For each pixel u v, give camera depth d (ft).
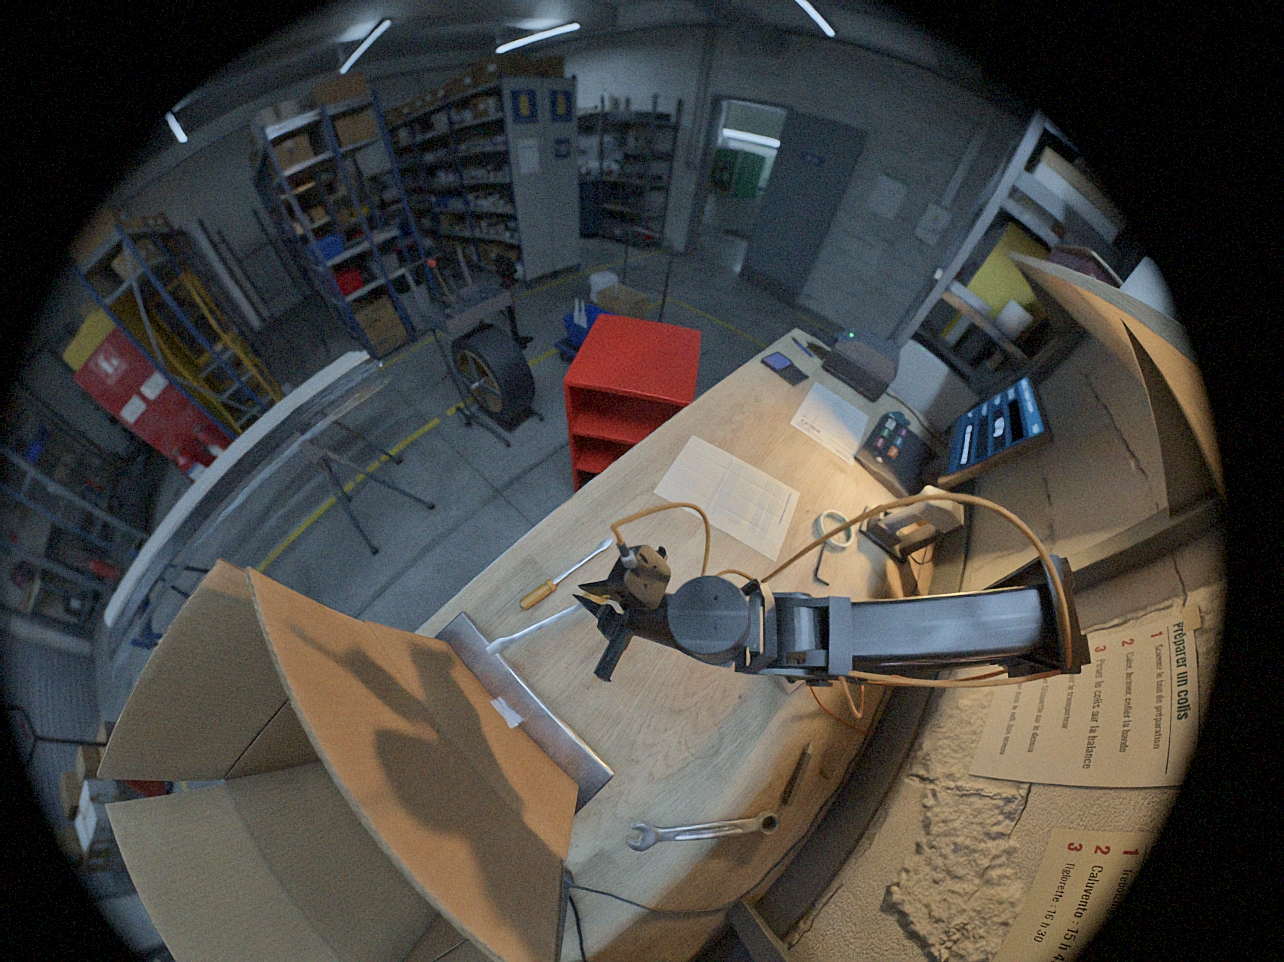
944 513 1.437
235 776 0.636
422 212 9.109
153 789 2.140
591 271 9.590
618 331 3.673
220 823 0.463
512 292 8.796
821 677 1.162
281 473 5.694
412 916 0.768
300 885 0.536
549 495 5.498
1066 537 0.819
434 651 1.201
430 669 1.023
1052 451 1.084
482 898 0.329
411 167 7.515
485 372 5.557
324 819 0.863
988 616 0.475
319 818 0.846
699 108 5.384
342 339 8.028
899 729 1.296
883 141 3.267
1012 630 0.425
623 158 8.496
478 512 5.329
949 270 1.538
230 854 0.414
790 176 5.840
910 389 2.800
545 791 0.933
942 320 6.119
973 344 3.271
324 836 0.795
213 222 4.349
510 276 5.753
